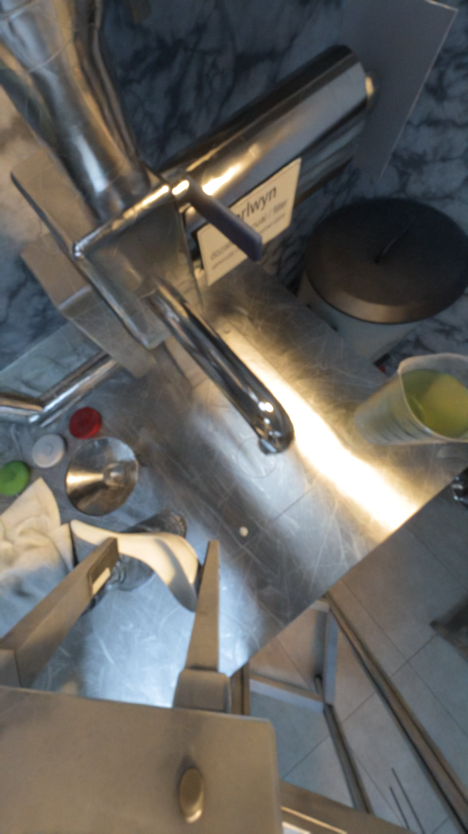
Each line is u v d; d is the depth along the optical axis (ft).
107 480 1.413
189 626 1.212
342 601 3.567
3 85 0.286
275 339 1.556
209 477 1.354
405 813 2.951
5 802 0.173
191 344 0.469
